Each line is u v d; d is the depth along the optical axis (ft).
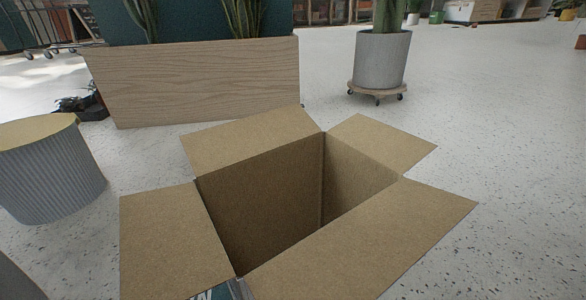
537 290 1.549
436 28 15.434
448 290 1.573
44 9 10.460
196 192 1.065
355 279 0.643
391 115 4.014
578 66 6.139
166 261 0.737
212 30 3.983
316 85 5.691
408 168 1.135
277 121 1.506
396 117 3.937
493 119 3.719
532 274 1.639
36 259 1.910
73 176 2.263
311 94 5.135
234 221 1.423
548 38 10.129
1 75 8.354
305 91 5.332
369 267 0.672
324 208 1.859
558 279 1.603
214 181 1.222
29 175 1.998
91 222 2.226
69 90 6.261
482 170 2.641
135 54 3.443
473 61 7.113
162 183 2.687
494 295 1.534
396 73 4.142
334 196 1.680
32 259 1.911
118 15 3.720
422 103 4.417
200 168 1.189
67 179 2.221
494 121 3.658
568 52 7.613
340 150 1.451
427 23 18.890
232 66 3.690
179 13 3.803
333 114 4.156
